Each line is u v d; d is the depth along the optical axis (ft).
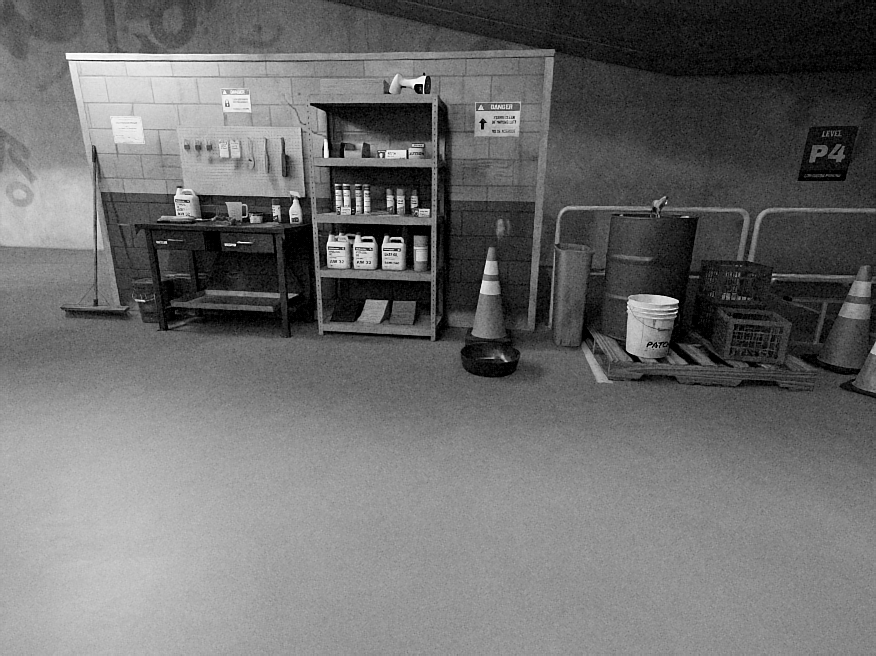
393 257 12.904
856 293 11.126
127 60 13.610
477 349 11.639
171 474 6.888
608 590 5.004
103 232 15.074
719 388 10.185
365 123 13.222
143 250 15.074
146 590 4.948
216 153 13.907
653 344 10.449
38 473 6.913
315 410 8.881
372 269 13.008
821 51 19.377
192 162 14.068
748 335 11.240
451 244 13.774
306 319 14.971
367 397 9.459
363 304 14.598
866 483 6.979
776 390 10.142
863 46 18.817
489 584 5.043
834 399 9.762
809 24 16.283
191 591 4.933
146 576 5.120
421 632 4.498
